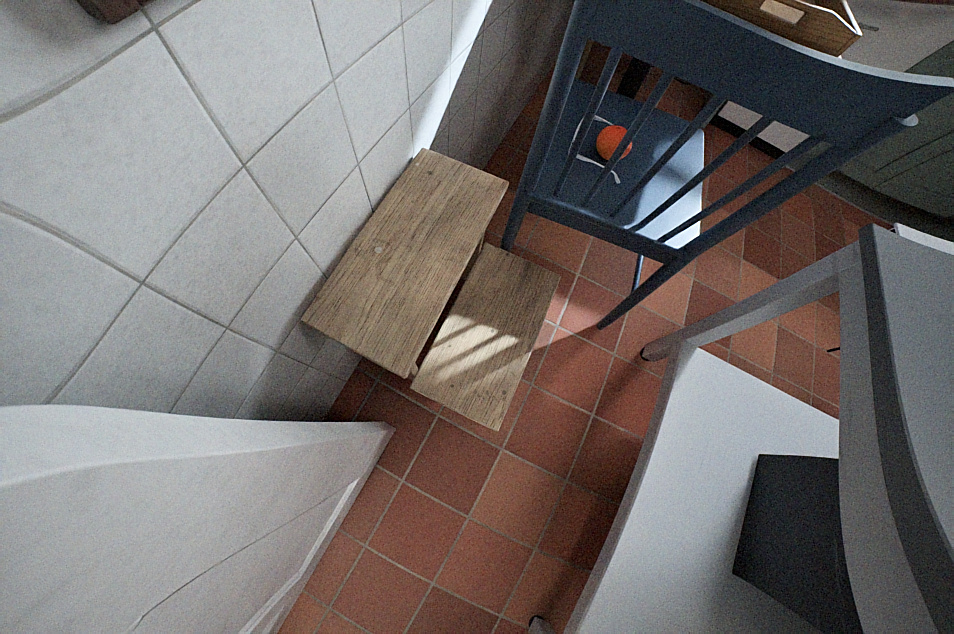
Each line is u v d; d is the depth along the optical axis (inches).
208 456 6.14
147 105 8.03
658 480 25.67
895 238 14.38
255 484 8.80
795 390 37.87
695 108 60.98
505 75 38.75
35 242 6.72
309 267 20.40
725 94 12.72
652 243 25.91
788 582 18.53
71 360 8.49
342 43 14.12
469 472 33.60
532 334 30.31
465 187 24.68
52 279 7.33
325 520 23.57
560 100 17.73
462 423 35.74
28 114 5.83
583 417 36.42
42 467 3.14
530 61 46.28
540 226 46.85
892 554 9.57
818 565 17.69
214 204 12.02
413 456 34.03
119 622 5.34
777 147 52.16
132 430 4.87
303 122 14.48
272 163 13.93
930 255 13.98
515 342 29.94
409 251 22.27
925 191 44.13
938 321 12.29
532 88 56.11
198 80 9.15
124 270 9.39
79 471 3.43
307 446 11.74
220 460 6.63
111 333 9.61
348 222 22.36
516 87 46.04
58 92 6.07
